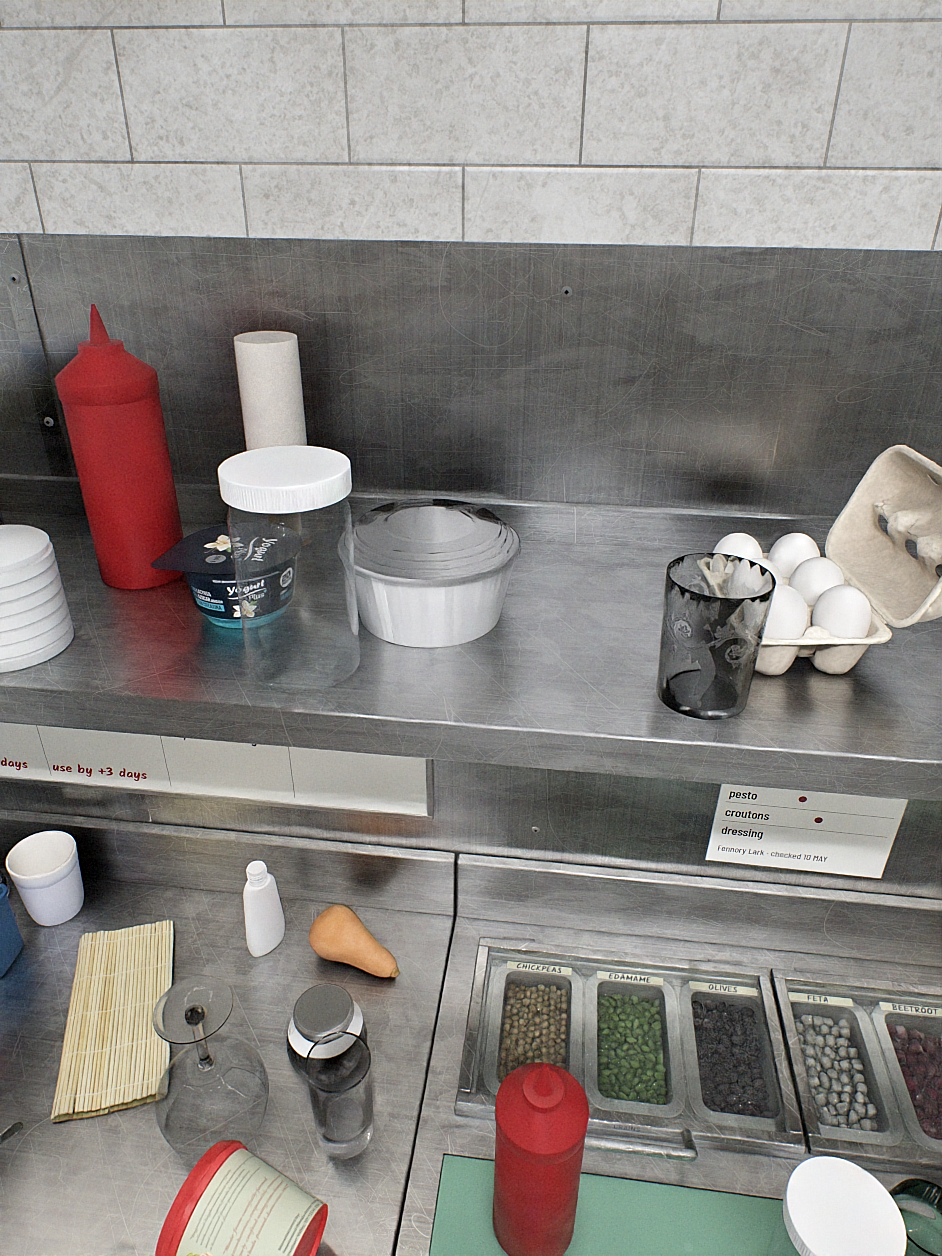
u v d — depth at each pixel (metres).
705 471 0.826
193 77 0.726
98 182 0.776
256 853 1.129
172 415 0.869
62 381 0.686
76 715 0.633
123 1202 0.827
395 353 0.810
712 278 0.744
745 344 0.767
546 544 0.864
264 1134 0.885
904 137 0.682
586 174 0.723
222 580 0.670
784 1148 0.856
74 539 0.867
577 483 0.849
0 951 1.040
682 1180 0.848
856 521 0.733
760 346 0.766
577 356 0.790
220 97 0.730
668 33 0.669
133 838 1.145
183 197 0.773
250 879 1.031
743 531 0.838
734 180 0.711
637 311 0.765
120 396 0.689
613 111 0.699
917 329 0.743
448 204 0.748
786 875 1.056
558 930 1.119
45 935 1.107
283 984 1.044
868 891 1.051
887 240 0.718
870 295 0.735
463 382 0.815
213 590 0.677
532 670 0.653
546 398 0.812
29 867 1.132
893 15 0.646
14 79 0.744
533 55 0.688
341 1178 0.847
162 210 0.780
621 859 1.077
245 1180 0.749
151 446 0.724
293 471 0.569
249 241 0.778
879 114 0.677
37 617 0.644
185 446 0.883
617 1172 0.854
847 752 0.566
